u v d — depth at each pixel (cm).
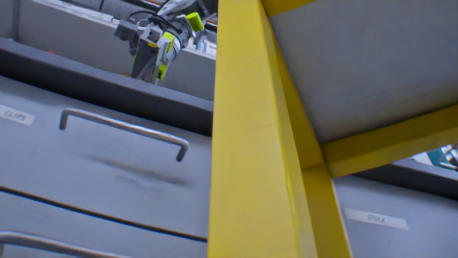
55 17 130.0
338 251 35.9
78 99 48.7
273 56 26.3
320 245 37.2
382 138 45.2
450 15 37.7
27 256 30.3
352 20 38.2
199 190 43.2
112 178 40.1
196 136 50.2
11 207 33.0
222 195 15.4
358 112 45.6
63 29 132.8
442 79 42.5
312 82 43.0
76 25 131.7
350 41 39.7
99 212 36.2
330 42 39.8
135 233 35.8
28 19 130.6
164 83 146.5
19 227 31.8
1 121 40.1
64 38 135.0
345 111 45.5
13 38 132.7
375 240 46.3
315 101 44.7
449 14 37.6
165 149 46.3
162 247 35.7
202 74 143.7
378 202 52.6
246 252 12.8
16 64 45.6
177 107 49.3
